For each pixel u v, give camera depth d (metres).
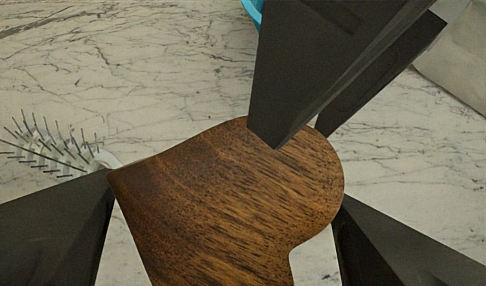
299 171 0.080
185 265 0.082
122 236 0.280
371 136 0.319
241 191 0.081
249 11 0.314
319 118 0.128
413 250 0.077
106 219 0.090
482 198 0.292
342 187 0.083
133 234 0.084
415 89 0.342
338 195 0.083
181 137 0.318
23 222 0.064
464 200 0.292
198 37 0.368
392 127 0.323
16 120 0.326
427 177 0.302
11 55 0.363
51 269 0.053
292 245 0.084
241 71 0.349
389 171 0.304
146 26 0.376
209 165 0.081
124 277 0.266
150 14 0.384
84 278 0.073
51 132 0.321
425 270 0.069
